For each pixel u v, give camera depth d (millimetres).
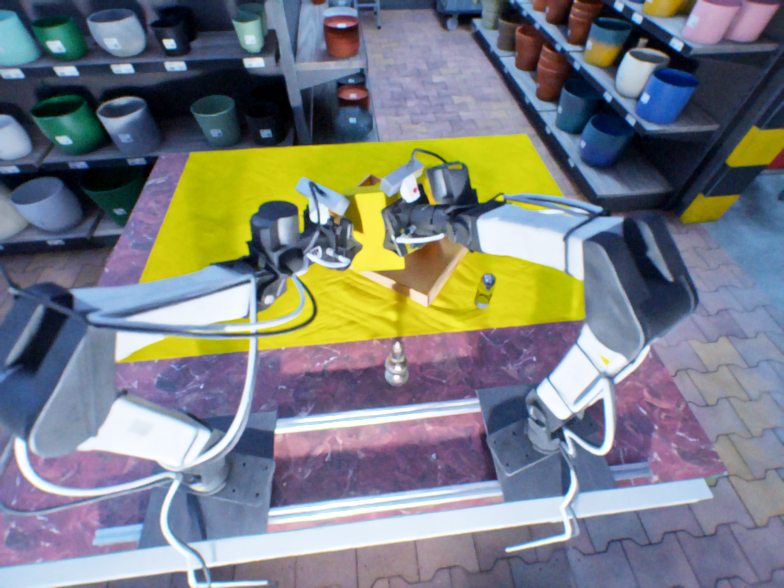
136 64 1476
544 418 572
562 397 534
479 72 3540
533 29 3163
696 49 1597
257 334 350
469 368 789
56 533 607
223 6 1617
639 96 2066
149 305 341
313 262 619
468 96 3244
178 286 415
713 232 2215
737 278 1998
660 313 361
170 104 1903
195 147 1762
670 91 1793
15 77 1460
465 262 972
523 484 630
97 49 1546
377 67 3596
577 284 929
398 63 3655
